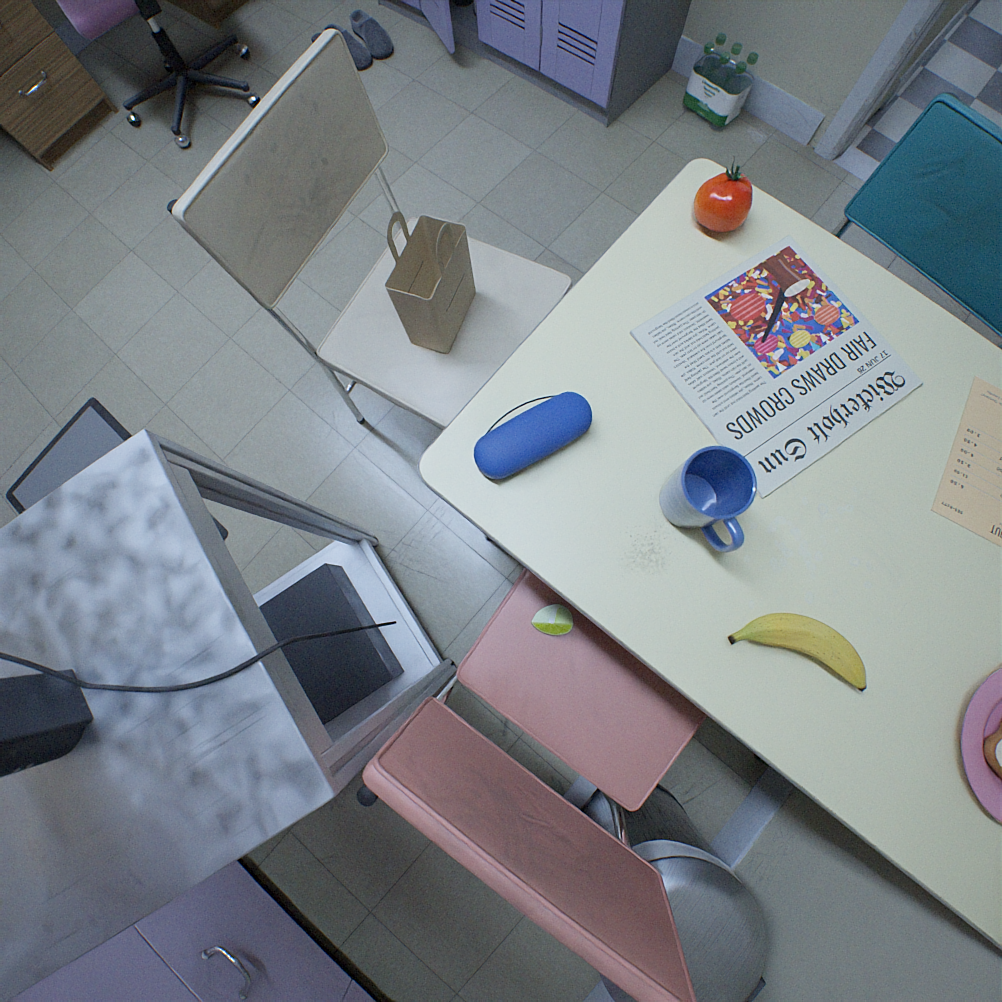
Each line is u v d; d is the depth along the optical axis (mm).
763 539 553
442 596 1287
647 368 600
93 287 1537
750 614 537
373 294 958
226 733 435
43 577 472
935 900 639
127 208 1599
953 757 497
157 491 485
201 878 410
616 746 773
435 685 953
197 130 1657
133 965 736
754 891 939
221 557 500
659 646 535
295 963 963
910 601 532
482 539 1313
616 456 580
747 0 1313
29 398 1464
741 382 586
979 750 483
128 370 1465
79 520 483
